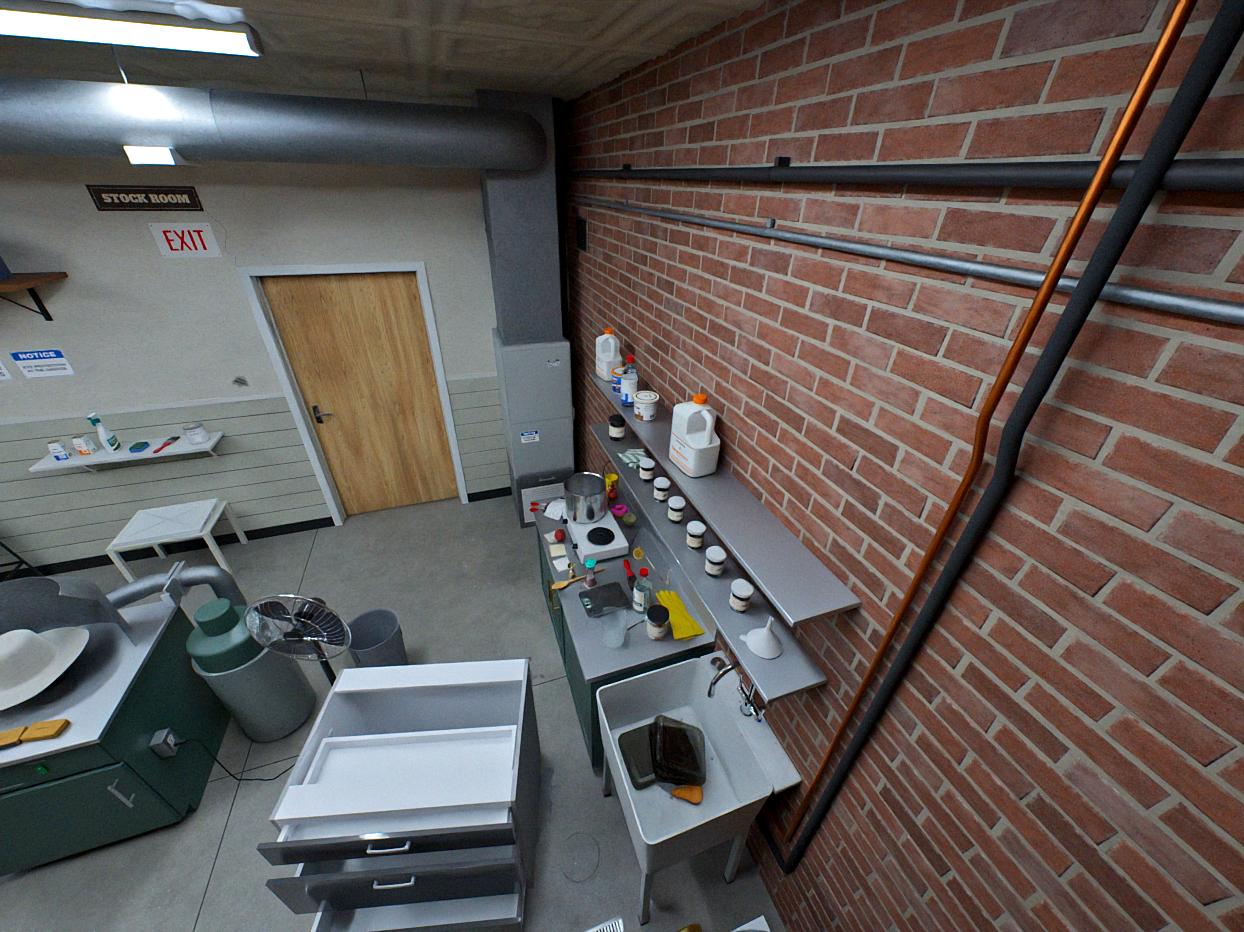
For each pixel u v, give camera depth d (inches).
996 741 36.99
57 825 75.07
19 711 72.02
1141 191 22.72
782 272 51.84
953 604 38.64
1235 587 23.79
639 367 97.76
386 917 71.81
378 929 70.66
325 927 69.11
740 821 65.26
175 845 83.49
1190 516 24.86
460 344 143.23
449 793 63.05
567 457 151.66
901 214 37.59
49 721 69.83
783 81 47.29
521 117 93.03
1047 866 34.88
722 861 83.22
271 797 90.19
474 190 124.38
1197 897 27.01
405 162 90.26
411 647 119.37
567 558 100.12
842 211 43.00
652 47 64.83
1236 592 23.81
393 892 63.42
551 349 131.50
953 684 39.80
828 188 44.11
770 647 57.55
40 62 86.04
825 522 51.65
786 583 50.36
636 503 112.42
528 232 116.78
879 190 39.06
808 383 50.71
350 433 150.00
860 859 55.14
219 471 138.68
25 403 115.90
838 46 40.65
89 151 75.94
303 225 116.26
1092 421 28.14
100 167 100.06
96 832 78.52
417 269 128.84
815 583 50.45
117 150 76.59
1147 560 26.78
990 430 33.79
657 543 102.84
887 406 41.79
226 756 96.31
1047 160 28.29
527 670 79.11
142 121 74.54
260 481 144.08
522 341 129.92
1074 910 33.51
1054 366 27.32
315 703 106.29
